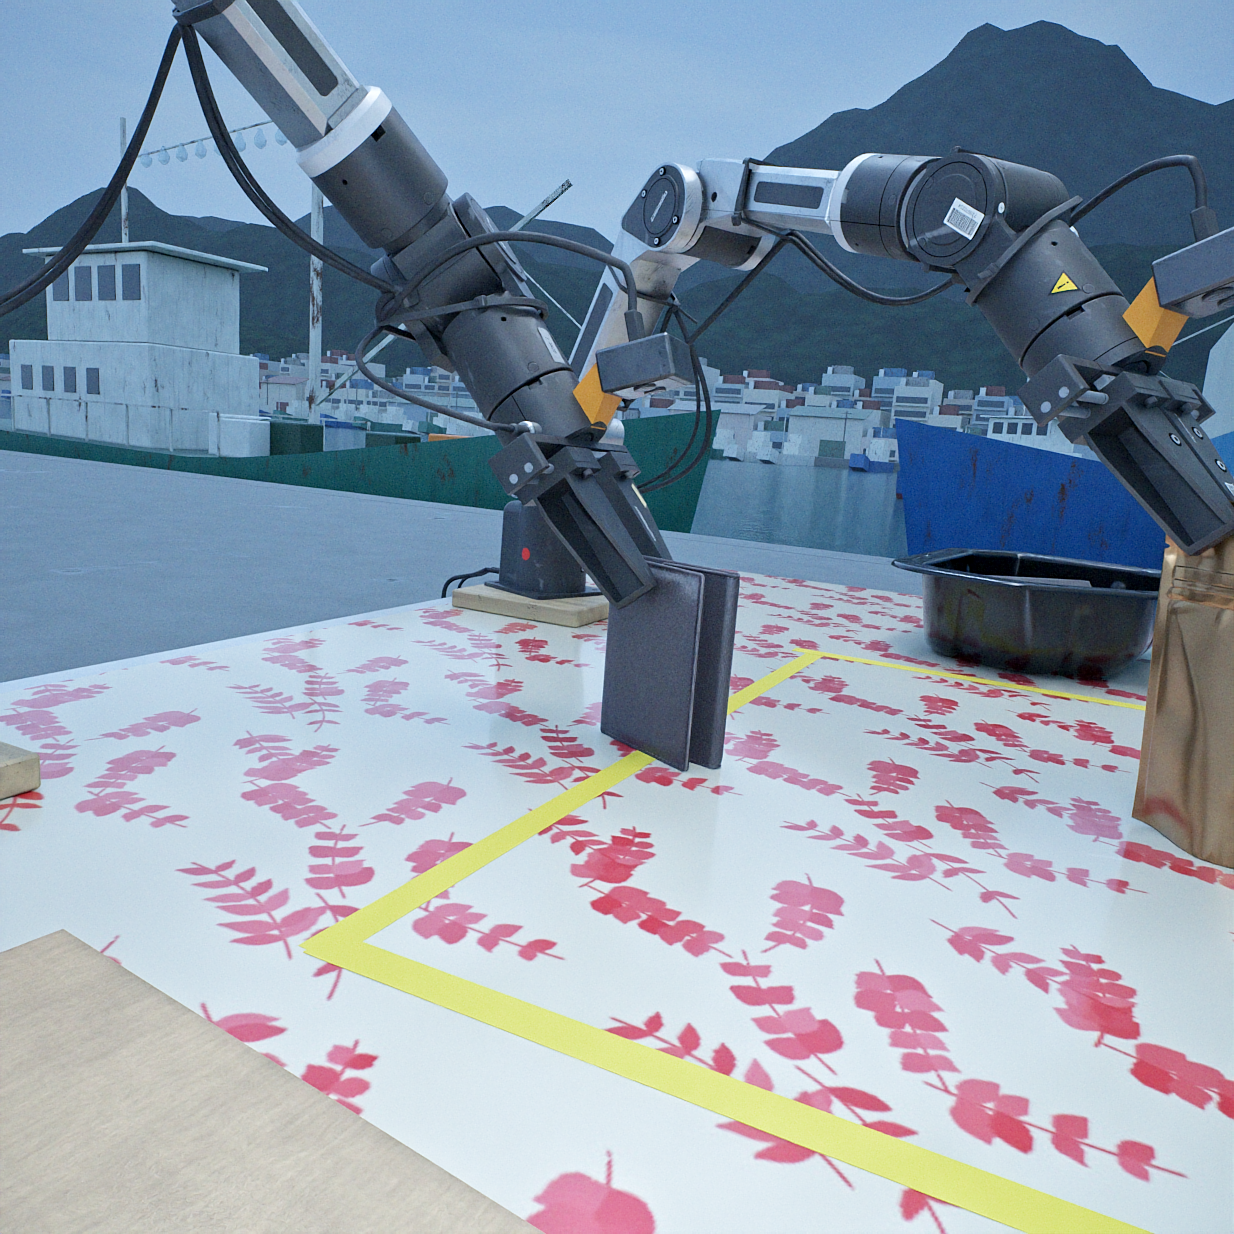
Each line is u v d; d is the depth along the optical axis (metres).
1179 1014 0.310
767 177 0.637
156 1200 0.202
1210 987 0.328
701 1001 0.297
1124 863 0.428
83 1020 0.259
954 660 0.841
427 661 0.695
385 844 0.390
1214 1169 0.241
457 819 0.420
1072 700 0.727
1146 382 0.449
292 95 0.454
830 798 0.481
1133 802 0.509
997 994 0.314
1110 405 0.445
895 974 0.321
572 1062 0.263
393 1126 0.234
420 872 0.368
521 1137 0.234
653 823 0.432
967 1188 0.228
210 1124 0.225
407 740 0.519
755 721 0.606
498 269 0.524
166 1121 0.225
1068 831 0.461
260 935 0.315
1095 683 0.792
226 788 0.435
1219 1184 0.236
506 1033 0.274
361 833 0.398
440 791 0.451
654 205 0.700
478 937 0.324
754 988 0.306
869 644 0.884
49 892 0.332
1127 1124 0.255
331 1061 0.256
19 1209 0.197
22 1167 0.208
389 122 0.479
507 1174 0.222
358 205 0.491
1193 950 0.353
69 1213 0.197
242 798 0.425
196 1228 0.196
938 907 0.372
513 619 0.874
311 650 0.701
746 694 0.670
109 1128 0.221
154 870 0.353
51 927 0.310
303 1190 0.208
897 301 0.634
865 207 0.562
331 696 0.590
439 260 0.504
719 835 0.424
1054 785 0.527
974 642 0.814
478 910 0.342
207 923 0.320
